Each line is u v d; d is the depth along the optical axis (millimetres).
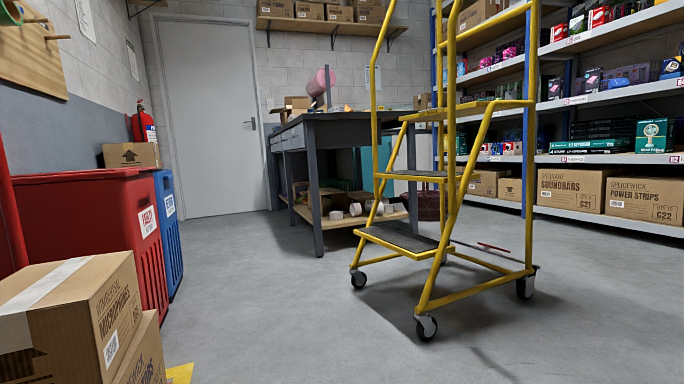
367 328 1116
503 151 2689
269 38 3322
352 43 3712
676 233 1646
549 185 2277
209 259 2005
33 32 1267
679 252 1626
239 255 2044
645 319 1073
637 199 1816
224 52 3344
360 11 3420
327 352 999
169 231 1470
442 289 1376
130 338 695
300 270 1709
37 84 1247
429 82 4112
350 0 3551
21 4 1216
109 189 930
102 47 2019
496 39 3077
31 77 1215
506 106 1080
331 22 3304
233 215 3472
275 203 3630
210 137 3395
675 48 1909
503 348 965
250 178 3581
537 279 1416
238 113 3459
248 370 942
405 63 3967
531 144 1157
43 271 664
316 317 1213
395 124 2167
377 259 1462
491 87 3214
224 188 3502
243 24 3347
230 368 957
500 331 1051
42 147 1254
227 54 3356
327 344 1040
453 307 1220
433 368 898
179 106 3265
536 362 898
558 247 1803
